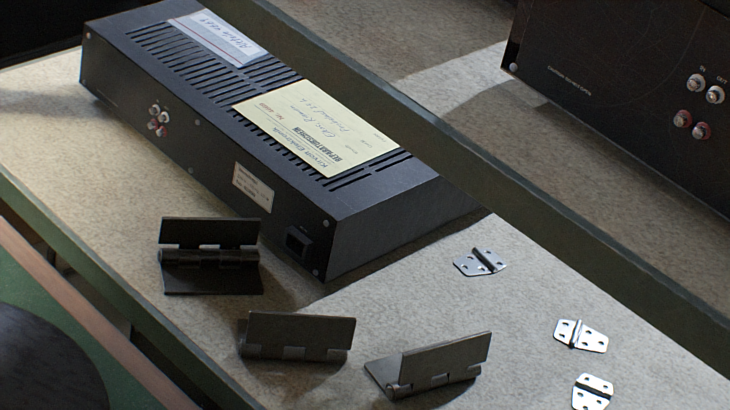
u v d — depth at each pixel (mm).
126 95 1511
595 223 900
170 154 1485
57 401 1177
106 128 1531
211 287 1342
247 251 1377
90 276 1359
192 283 1340
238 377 1253
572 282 1477
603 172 953
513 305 1424
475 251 1478
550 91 991
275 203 1382
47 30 2481
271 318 1250
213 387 1262
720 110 893
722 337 842
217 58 1525
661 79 919
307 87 1509
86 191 1430
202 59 1516
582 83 968
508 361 1350
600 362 1376
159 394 1218
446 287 1426
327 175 1380
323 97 1498
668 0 896
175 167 1499
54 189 1421
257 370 1266
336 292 1382
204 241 1362
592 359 1378
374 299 1386
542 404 1308
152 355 1662
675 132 923
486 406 1290
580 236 898
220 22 1594
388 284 1410
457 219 1529
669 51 908
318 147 1417
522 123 985
